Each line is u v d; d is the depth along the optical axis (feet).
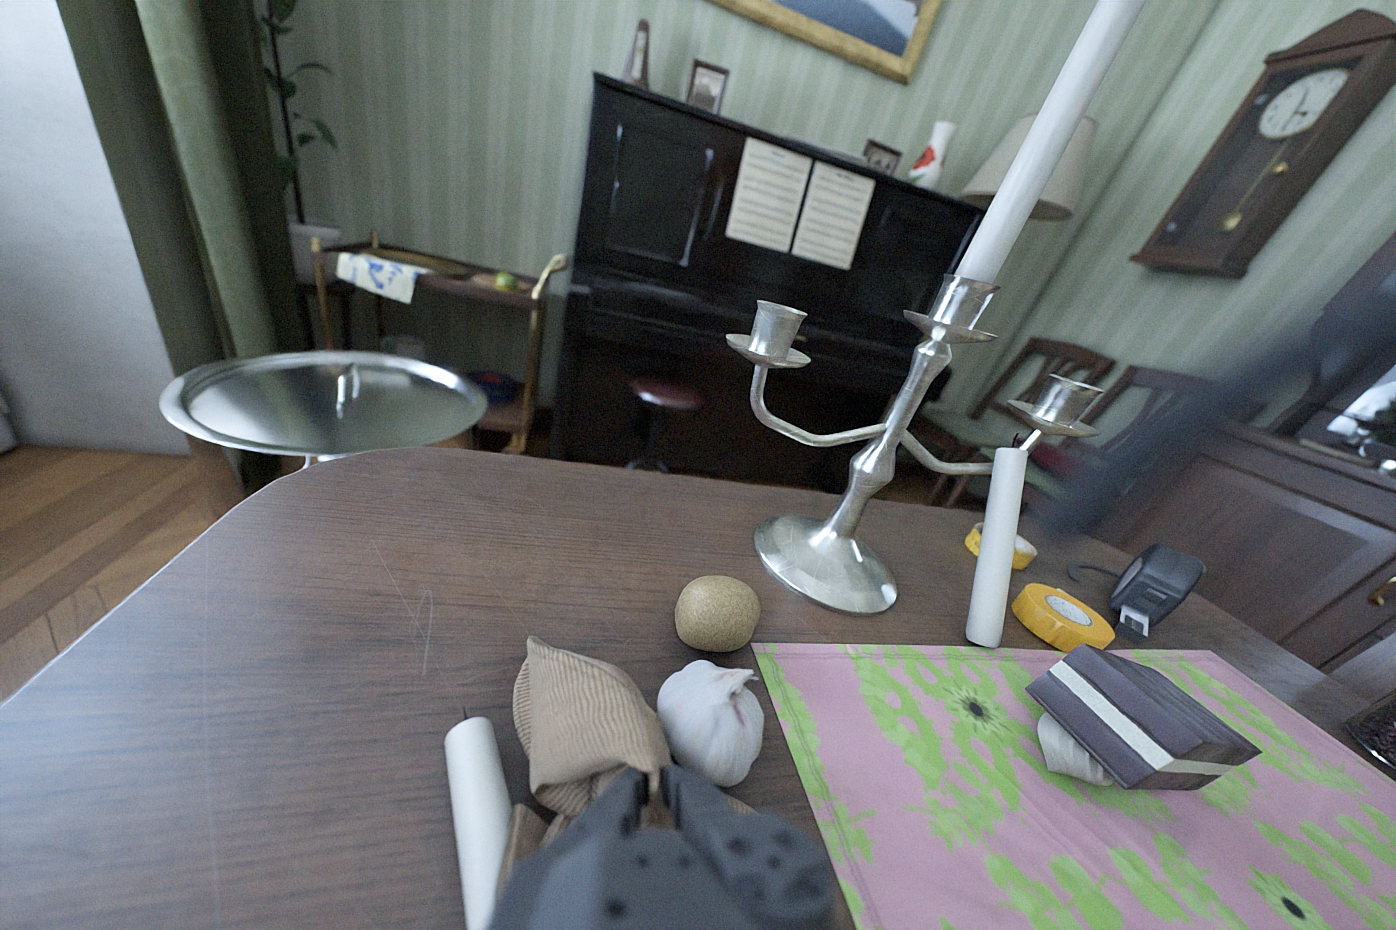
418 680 0.683
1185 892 0.674
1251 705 1.112
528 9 4.624
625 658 0.805
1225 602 3.934
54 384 3.940
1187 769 0.707
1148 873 0.686
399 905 0.472
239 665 0.642
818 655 0.917
